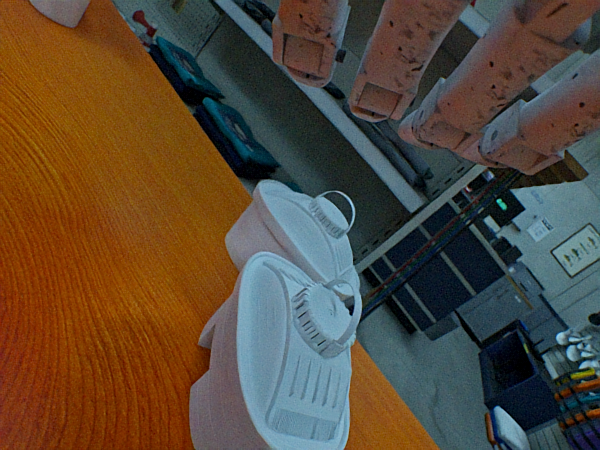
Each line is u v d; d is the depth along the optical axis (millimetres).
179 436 203
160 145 427
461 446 1973
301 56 68
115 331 221
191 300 296
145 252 292
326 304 214
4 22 343
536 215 3905
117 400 190
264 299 217
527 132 66
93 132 340
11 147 247
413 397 1966
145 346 231
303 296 205
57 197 253
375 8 974
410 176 753
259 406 167
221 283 342
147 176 365
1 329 167
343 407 195
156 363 229
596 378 2131
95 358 197
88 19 515
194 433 204
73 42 429
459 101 65
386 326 2389
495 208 2366
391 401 419
